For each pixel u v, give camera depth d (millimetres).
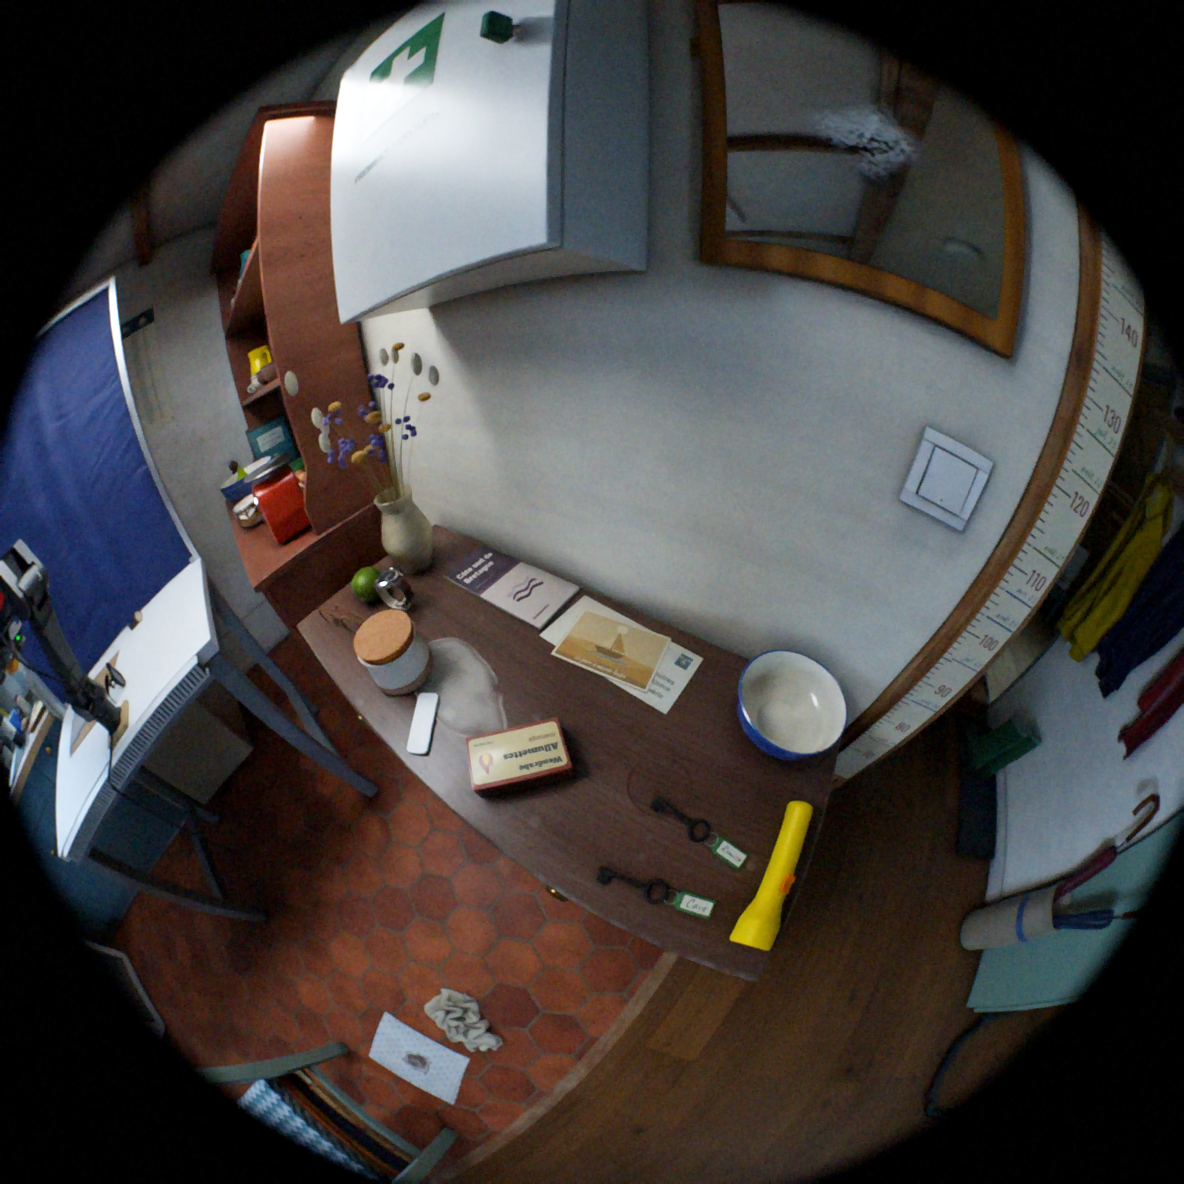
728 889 270
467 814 329
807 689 420
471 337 411
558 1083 312
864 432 251
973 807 781
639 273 262
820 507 323
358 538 742
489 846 909
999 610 223
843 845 846
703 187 158
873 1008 347
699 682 466
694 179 162
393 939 619
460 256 187
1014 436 146
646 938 238
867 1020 318
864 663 393
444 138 96
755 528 384
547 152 102
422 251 193
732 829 320
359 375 559
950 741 1046
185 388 560
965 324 119
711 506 400
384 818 924
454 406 519
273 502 550
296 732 651
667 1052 402
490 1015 486
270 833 756
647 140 137
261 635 1335
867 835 851
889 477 259
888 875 716
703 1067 342
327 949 514
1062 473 113
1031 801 523
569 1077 333
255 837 718
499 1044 406
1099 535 841
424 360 484
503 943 678
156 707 271
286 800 876
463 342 424
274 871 653
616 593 589
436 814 966
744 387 294
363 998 421
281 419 967
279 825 793
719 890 270
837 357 224
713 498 392
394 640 407
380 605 565
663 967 631
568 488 505
